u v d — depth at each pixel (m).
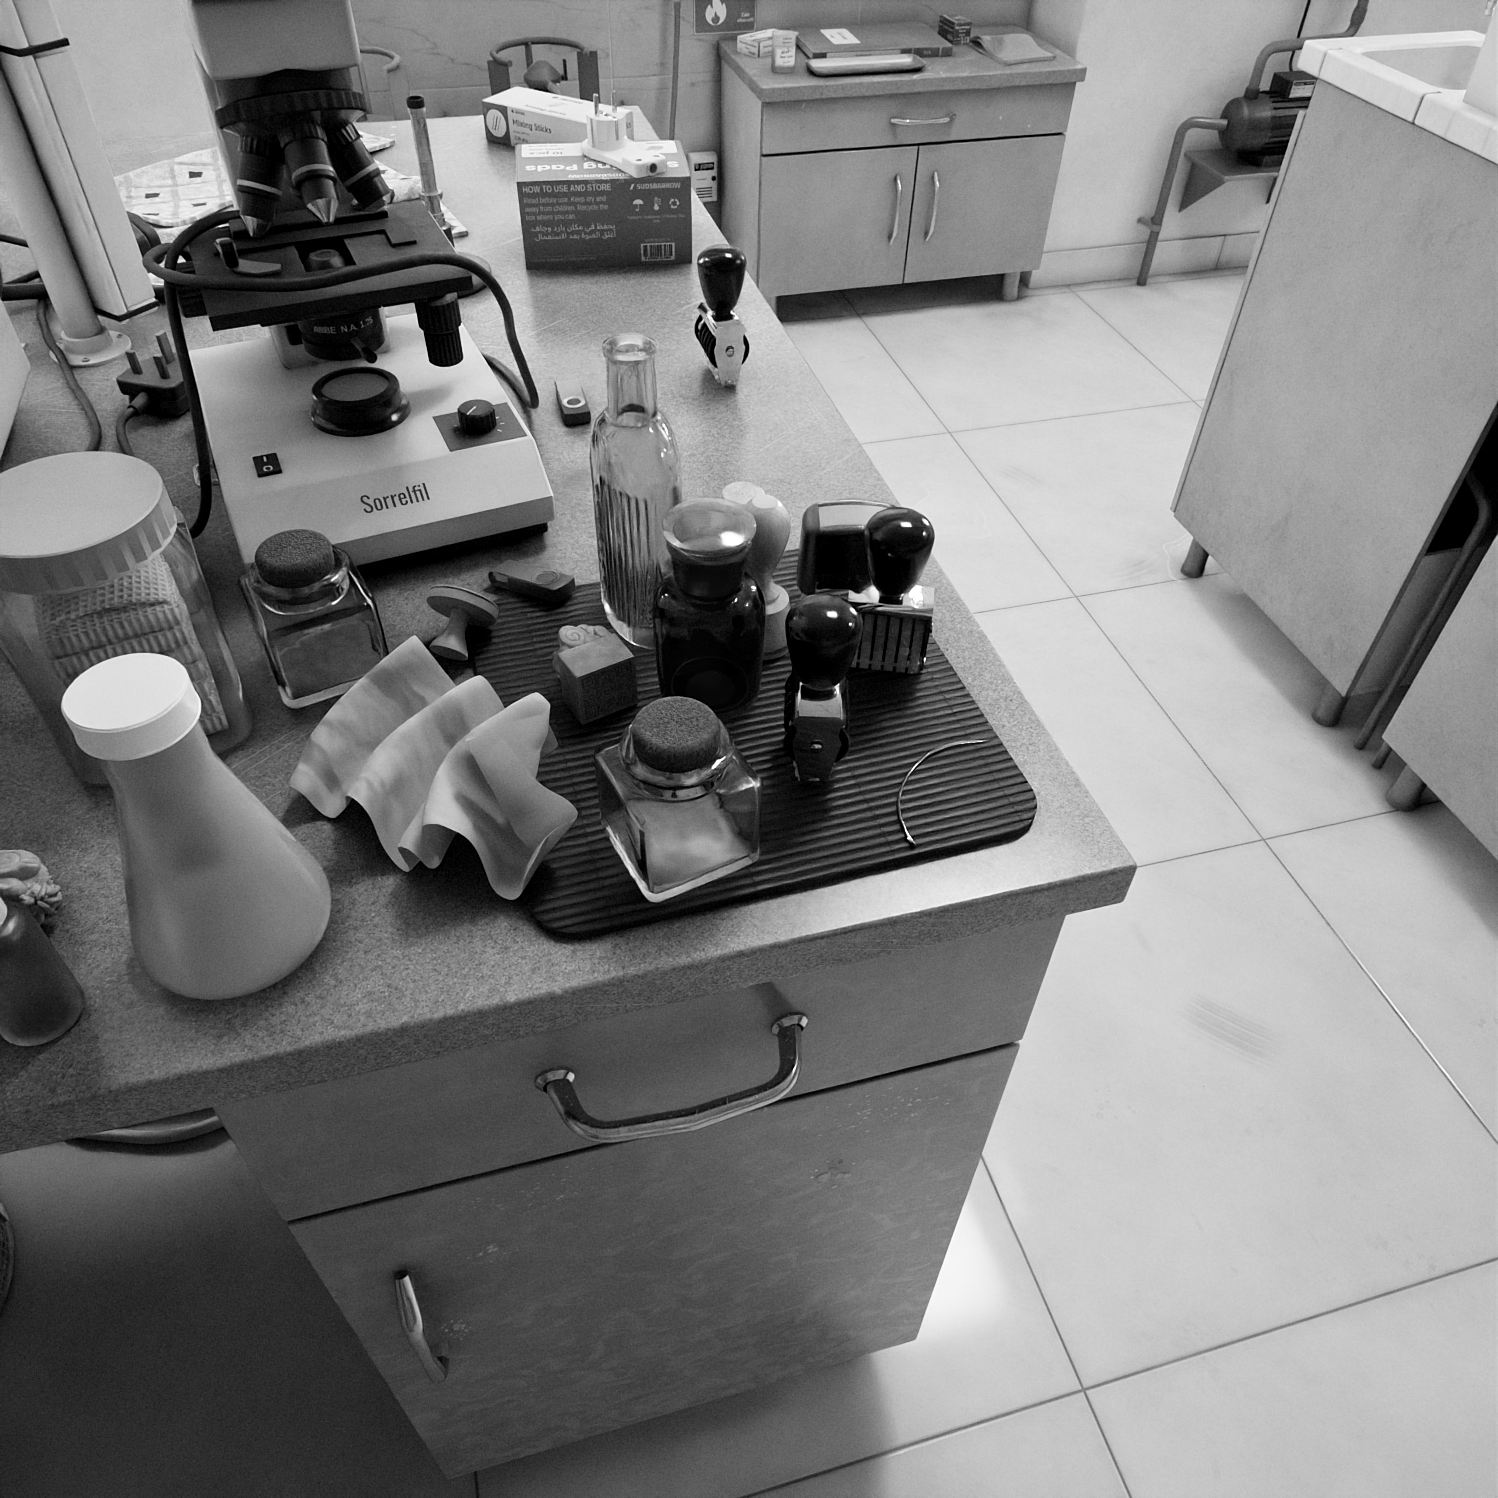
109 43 2.179
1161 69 2.749
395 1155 0.614
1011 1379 1.175
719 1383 1.032
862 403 2.597
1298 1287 1.245
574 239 1.020
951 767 0.595
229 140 0.677
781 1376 1.067
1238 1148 1.356
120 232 0.861
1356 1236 1.286
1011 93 2.590
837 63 2.543
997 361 2.753
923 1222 0.892
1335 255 1.635
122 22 2.162
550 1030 0.518
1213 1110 1.390
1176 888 1.630
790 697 0.577
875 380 2.674
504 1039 0.513
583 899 0.530
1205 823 1.718
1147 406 2.612
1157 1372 1.183
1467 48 1.626
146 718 0.402
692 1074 0.639
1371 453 1.635
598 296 0.996
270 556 0.585
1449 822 1.729
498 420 0.734
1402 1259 1.269
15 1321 1.196
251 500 0.668
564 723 0.613
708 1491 1.101
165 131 2.299
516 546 0.733
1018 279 2.965
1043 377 2.700
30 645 0.656
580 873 0.541
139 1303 1.211
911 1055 0.694
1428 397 1.524
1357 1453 1.134
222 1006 0.492
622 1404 1.000
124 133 2.283
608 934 0.523
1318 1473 1.121
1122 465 2.430
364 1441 1.125
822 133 2.540
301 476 0.684
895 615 0.609
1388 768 1.808
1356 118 1.557
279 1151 0.582
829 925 0.528
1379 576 1.661
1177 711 1.892
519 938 0.520
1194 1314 1.223
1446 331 1.479
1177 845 1.687
